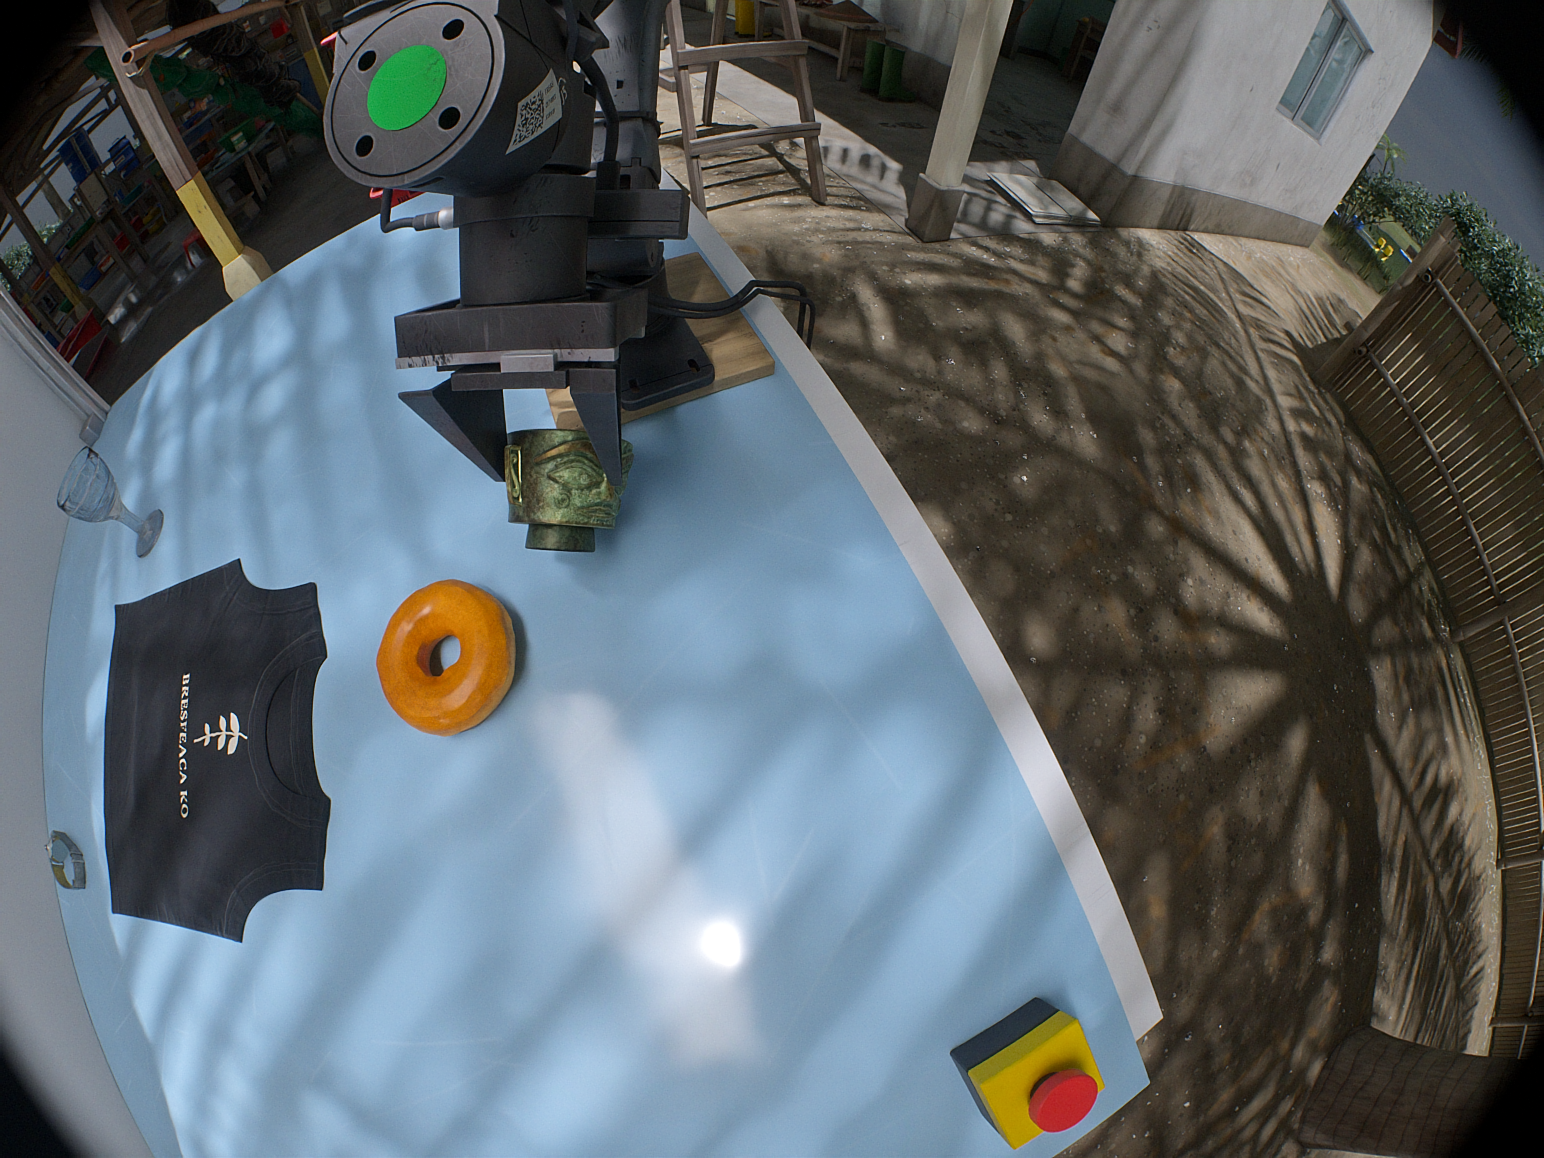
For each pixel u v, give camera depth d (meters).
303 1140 0.160
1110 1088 0.225
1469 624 1.053
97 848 0.214
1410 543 1.354
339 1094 0.193
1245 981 0.769
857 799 0.311
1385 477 1.498
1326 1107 0.449
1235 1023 0.723
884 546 0.375
